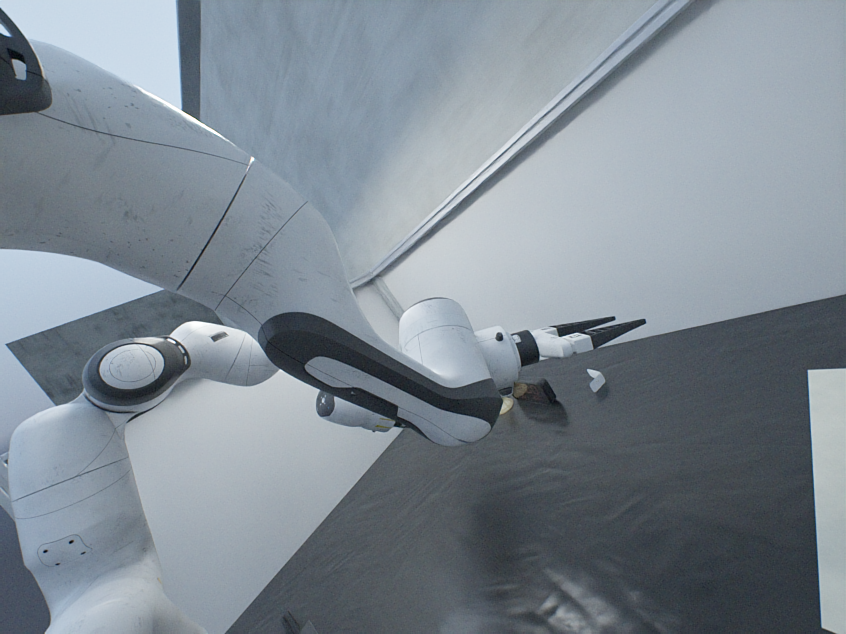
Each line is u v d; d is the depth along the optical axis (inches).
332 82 47.14
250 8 50.17
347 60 43.69
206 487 34.17
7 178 4.44
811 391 18.85
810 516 14.07
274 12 47.56
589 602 16.04
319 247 8.18
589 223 32.18
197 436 35.12
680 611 13.81
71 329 138.33
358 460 45.51
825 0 18.63
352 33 41.24
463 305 48.56
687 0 20.77
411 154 44.61
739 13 20.67
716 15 21.26
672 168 26.30
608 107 26.94
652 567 15.79
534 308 41.02
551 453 26.98
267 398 40.78
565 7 27.44
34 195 4.84
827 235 22.90
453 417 10.68
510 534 22.27
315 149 56.82
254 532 35.46
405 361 9.44
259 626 29.25
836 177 21.43
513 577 19.44
